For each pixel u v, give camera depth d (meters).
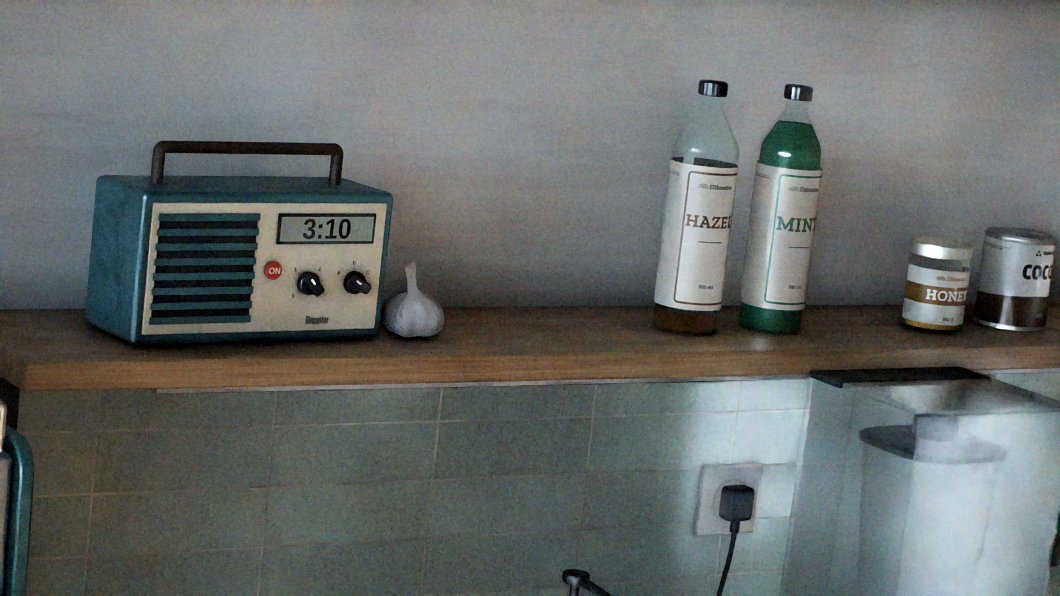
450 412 3.028
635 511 3.189
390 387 2.730
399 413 2.993
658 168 3.118
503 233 3.027
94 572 2.836
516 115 3.005
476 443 3.054
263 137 2.848
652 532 3.208
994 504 3.490
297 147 2.721
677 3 3.087
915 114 3.301
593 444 3.138
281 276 2.685
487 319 2.954
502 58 2.981
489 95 2.982
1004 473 3.488
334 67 2.875
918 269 3.157
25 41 2.688
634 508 3.187
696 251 2.967
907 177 3.314
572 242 3.077
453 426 3.033
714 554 3.264
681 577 3.244
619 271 3.119
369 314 2.755
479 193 3.000
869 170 3.281
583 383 2.852
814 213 3.040
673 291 2.980
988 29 3.336
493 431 3.063
